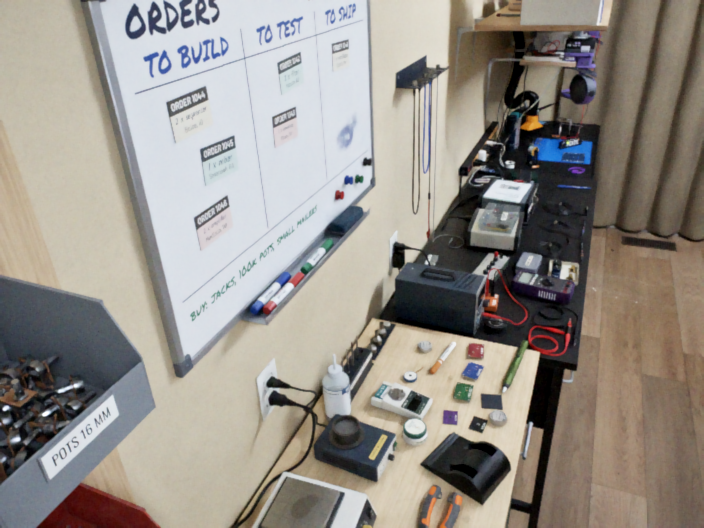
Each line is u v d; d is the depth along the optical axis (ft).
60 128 2.027
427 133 6.548
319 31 3.661
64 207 2.094
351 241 4.837
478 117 9.267
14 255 1.893
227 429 3.412
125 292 2.449
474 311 5.259
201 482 3.234
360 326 5.389
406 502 3.670
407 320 5.687
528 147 10.919
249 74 3.007
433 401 4.474
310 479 3.616
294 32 3.372
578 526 6.471
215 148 2.824
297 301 4.038
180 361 2.808
